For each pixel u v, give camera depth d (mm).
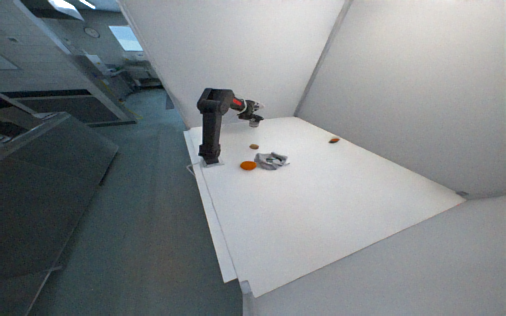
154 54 544
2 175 724
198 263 864
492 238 241
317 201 476
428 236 318
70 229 913
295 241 372
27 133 904
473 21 366
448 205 469
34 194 814
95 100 2043
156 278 804
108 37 4029
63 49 1526
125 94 3885
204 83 701
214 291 763
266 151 721
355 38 595
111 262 864
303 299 235
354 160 667
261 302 264
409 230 384
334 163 647
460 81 418
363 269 268
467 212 384
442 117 476
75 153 1162
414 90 507
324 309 199
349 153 715
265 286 299
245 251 352
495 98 382
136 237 983
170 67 598
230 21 519
